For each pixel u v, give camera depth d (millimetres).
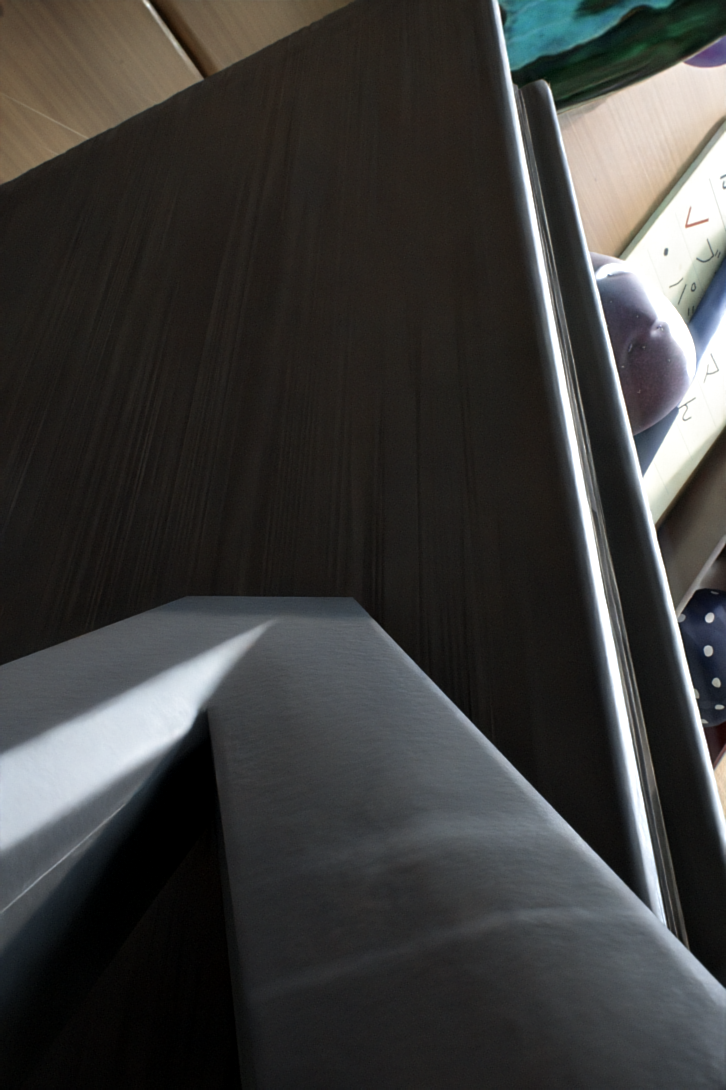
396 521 67
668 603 78
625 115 344
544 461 64
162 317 102
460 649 58
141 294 108
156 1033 51
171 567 75
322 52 129
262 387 85
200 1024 50
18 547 86
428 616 60
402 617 61
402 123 105
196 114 135
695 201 375
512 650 56
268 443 79
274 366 86
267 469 77
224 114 131
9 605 81
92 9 227
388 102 110
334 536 69
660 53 219
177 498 80
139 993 53
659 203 369
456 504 65
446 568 62
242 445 81
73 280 118
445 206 90
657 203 368
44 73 225
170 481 82
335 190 102
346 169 104
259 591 69
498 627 57
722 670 416
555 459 64
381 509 68
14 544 87
